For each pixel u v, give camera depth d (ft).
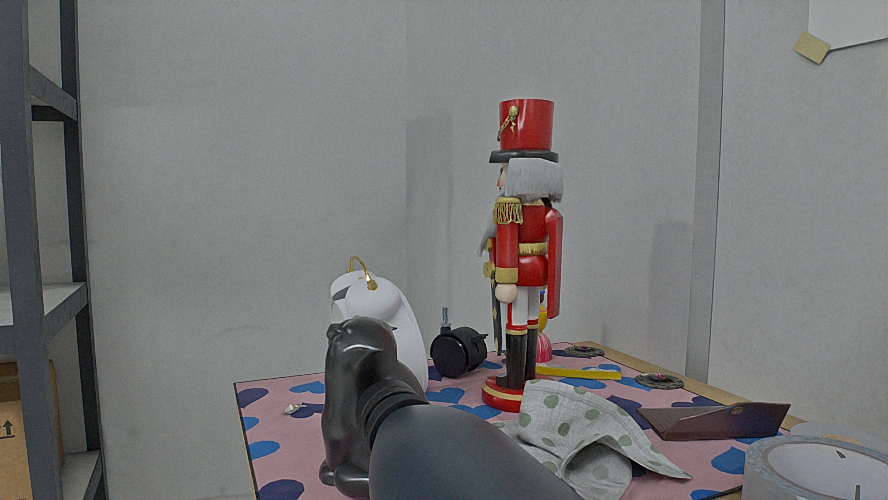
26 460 3.106
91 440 4.155
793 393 1.776
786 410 1.536
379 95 4.852
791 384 1.782
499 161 1.776
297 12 4.500
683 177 2.167
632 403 1.887
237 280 4.526
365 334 1.292
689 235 2.152
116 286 4.165
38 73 2.878
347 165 4.800
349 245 4.879
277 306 4.678
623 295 2.510
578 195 2.779
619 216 2.513
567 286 2.894
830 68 1.621
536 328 1.918
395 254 5.061
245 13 4.340
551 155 1.761
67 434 4.116
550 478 0.719
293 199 4.644
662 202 2.273
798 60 1.712
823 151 1.657
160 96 4.157
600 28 2.567
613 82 2.507
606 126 2.565
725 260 2.005
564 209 2.890
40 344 2.730
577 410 1.564
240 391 1.985
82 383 4.095
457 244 4.098
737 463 1.449
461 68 3.918
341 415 1.290
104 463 4.183
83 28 3.900
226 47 4.311
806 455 1.226
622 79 2.452
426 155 4.573
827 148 1.645
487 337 3.728
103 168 4.050
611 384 2.080
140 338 4.269
